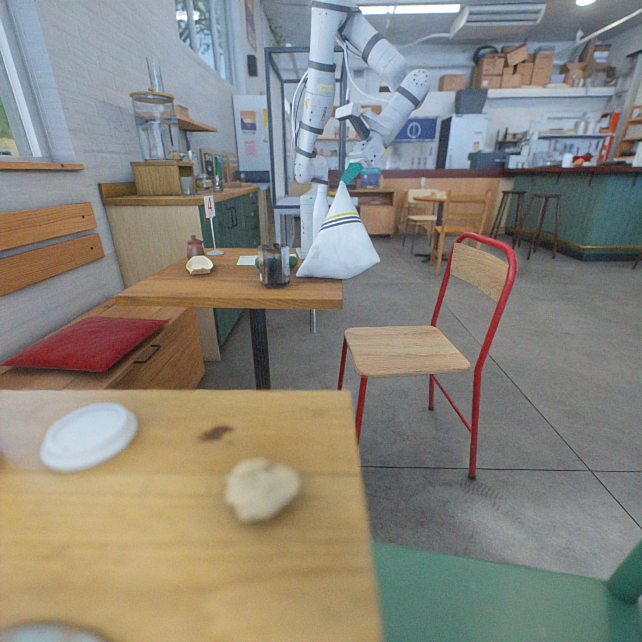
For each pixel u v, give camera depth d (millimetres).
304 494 337
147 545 292
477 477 1238
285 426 427
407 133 7405
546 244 4794
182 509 323
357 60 7495
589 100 7100
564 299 2924
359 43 935
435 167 7675
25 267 1212
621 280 3410
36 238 1257
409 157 10679
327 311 2715
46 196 1332
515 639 455
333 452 387
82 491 342
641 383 1773
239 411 454
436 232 3815
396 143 10538
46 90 1386
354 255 922
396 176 5647
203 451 389
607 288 3185
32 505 328
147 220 1696
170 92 2375
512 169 5278
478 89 6511
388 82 930
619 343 2180
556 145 5979
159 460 378
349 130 7456
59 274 1399
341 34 940
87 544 293
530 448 1365
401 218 5912
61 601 254
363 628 238
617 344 2168
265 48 2406
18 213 1183
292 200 3258
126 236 1732
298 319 2573
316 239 975
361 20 924
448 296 3016
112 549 289
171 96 1732
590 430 1457
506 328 2399
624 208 3864
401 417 1543
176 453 387
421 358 1136
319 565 276
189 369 1679
